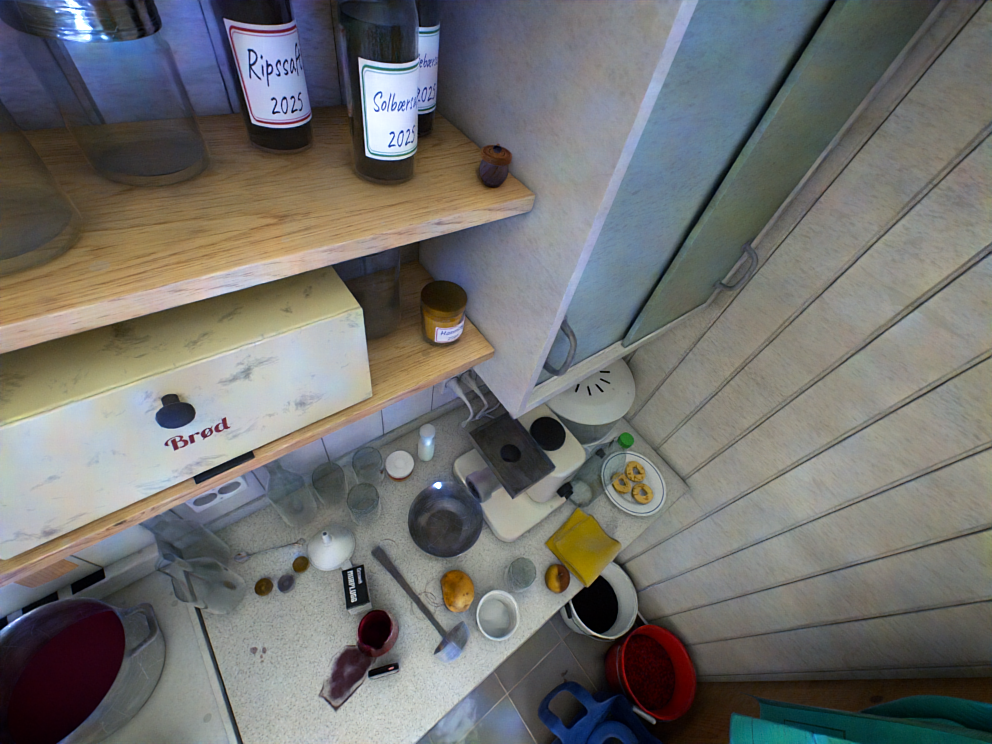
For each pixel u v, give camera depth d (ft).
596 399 3.642
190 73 1.284
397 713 2.694
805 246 2.555
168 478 1.401
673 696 5.102
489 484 3.094
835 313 2.569
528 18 1.205
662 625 5.508
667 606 5.244
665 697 5.077
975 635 2.655
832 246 2.448
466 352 2.072
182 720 2.497
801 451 3.083
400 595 3.098
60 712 2.326
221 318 1.252
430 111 1.490
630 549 5.400
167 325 1.203
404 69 1.081
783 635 3.921
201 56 1.272
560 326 1.894
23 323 0.809
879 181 2.180
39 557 1.272
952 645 2.786
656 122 1.276
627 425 4.431
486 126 1.527
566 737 4.507
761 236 2.663
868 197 2.239
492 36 1.337
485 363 2.283
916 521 2.665
